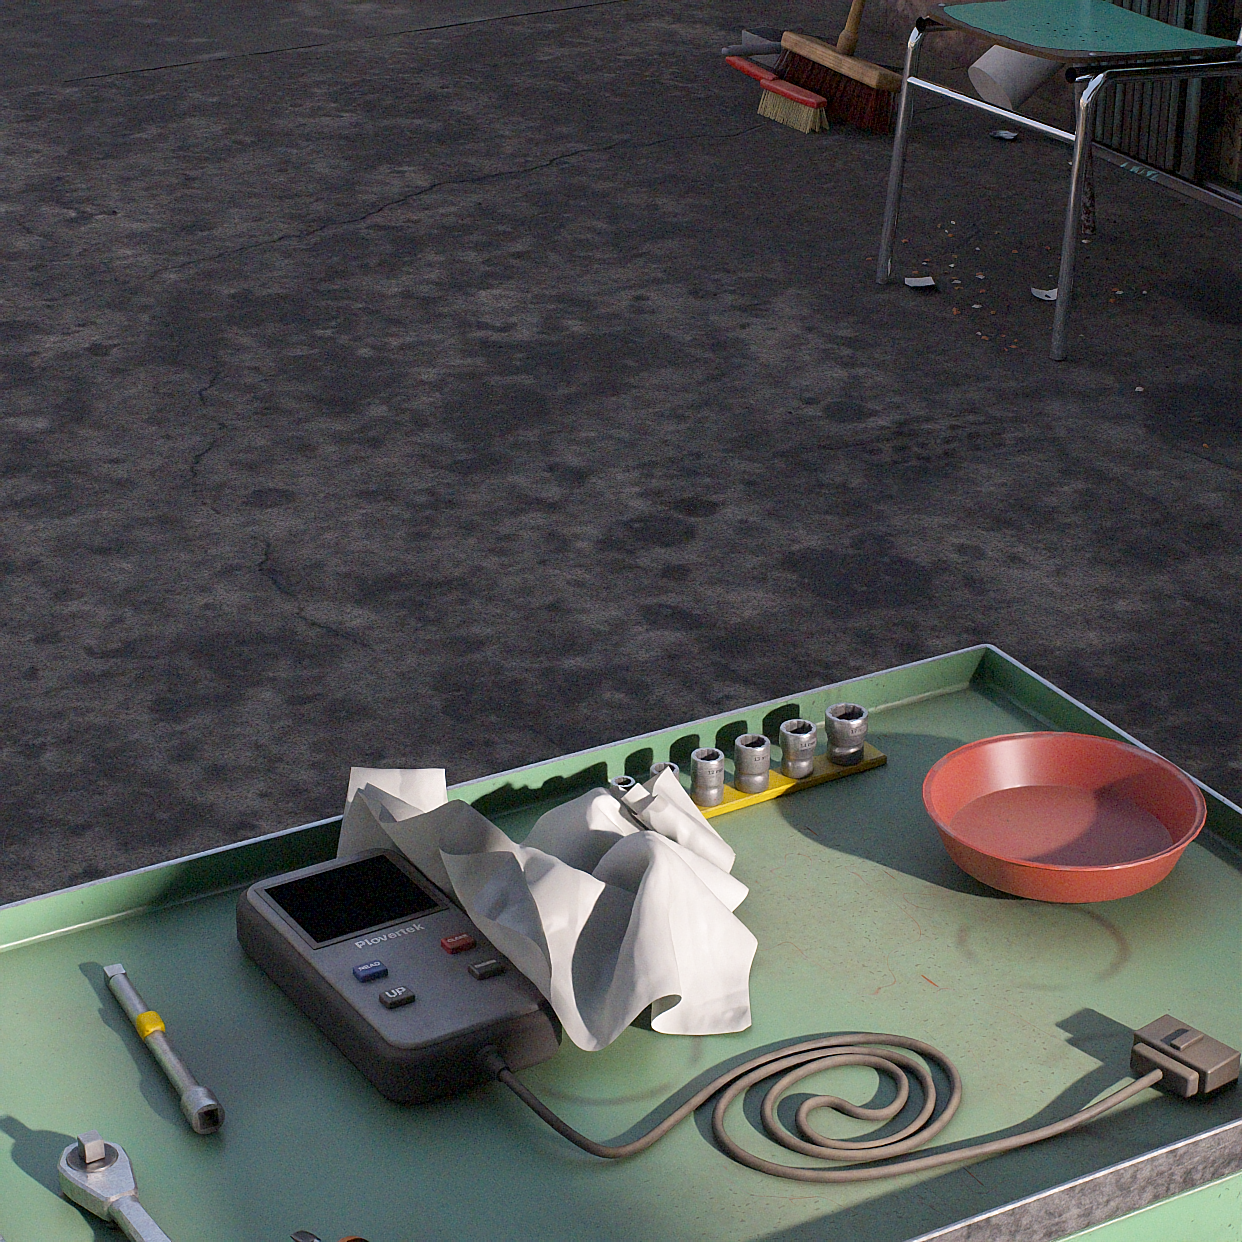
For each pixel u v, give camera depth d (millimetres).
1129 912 1682
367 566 3904
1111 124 5411
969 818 1740
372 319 4685
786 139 5494
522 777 1773
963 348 4585
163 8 6258
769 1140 1493
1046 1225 1425
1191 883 1709
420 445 4252
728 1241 1423
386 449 4241
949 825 1732
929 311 4726
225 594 3829
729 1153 1480
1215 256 4955
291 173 5317
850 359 4545
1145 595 3838
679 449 4244
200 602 3810
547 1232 1428
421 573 3888
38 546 3954
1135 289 4820
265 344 4591
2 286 4806
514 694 3592
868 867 1723
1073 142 4439
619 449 4245
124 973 1605
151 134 5510
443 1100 1522
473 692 3598
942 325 4675
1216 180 5309
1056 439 4275
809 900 1691
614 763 1803
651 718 3541
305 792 3385
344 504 4076
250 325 4657
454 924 1603
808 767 1799
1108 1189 1438
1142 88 5318
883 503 4081
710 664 3670
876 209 5158
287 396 4406
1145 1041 1540
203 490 4115
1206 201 5198
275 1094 1525
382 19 6192
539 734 3512
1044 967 1632
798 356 4554
